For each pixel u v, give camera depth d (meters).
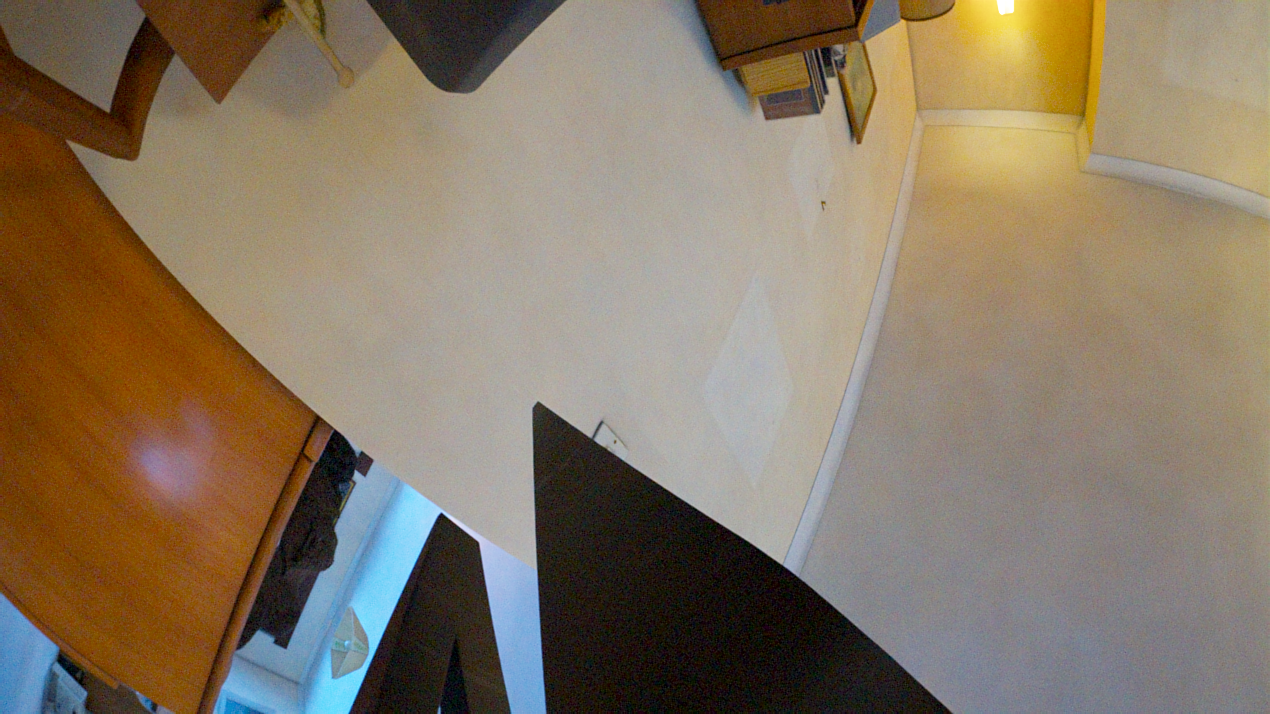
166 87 0.208
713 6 0.648
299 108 0.315
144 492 0.274
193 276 0.266
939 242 1.696
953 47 1.689
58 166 0.148
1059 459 0.996
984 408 1.260
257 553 0.386
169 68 0.206
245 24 0.189
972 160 1.760
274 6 0.212
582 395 0.655
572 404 0.644
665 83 0.663
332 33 0.320
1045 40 1.274
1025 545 0.974
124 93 0.123
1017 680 0.820
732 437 1.002
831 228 1.259
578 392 0.648
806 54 0.649
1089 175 1.255
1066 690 0.704
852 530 1.394
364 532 3.780
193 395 0.318
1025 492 1.041
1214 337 0.635
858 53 1.243
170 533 0.300
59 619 0.162
